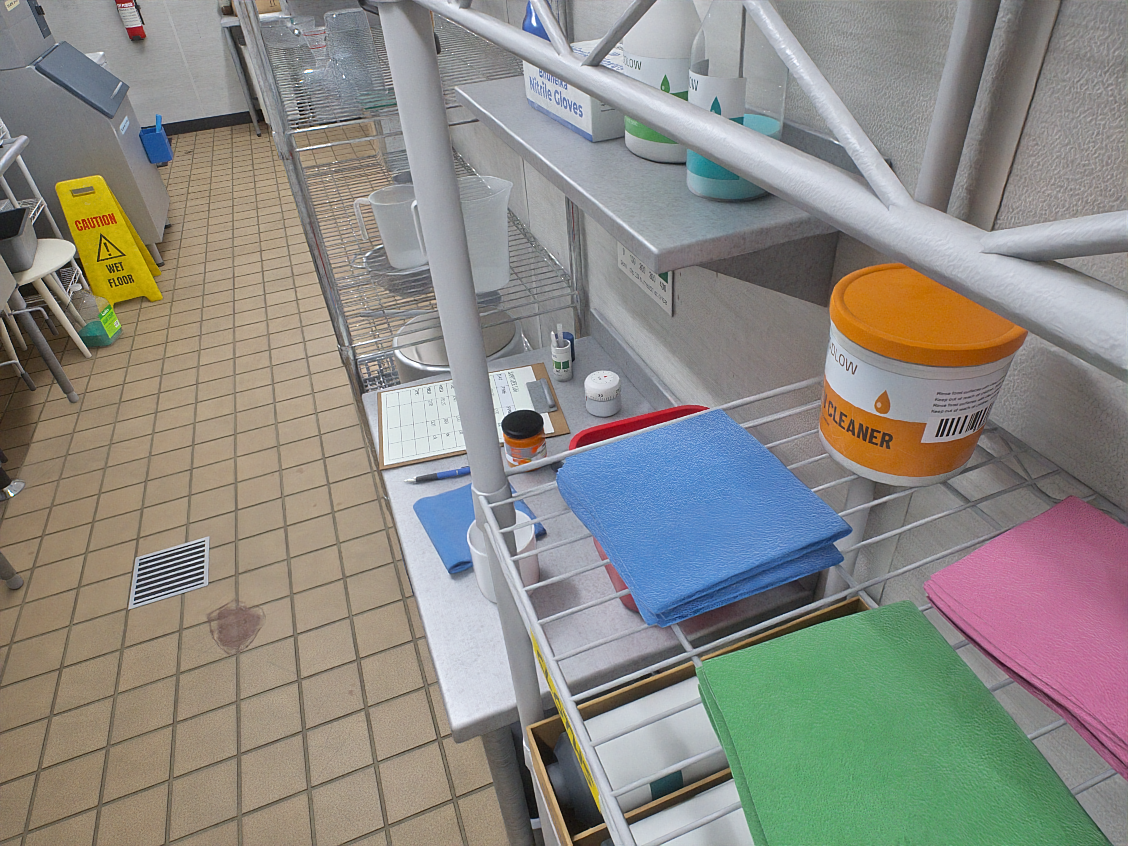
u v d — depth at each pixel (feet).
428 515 3.402
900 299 1.598
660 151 2.385
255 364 10.379
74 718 5.999
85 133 11.806
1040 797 1.062
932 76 1.795
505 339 5.307
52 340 11.400
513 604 2.012
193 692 6.121
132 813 5.335
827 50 2.110
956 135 1.664
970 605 1.346
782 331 2.726
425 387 4.361
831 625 1.321
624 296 4.156
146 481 8.432
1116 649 1.243
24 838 5.249
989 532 2.024
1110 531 1.455
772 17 0.281
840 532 1.489
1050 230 0.197
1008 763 1.102
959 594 1.370
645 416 3.123
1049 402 1.733
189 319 11.647
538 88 2.977
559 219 4.901
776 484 1.600
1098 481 1.668
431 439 3.948
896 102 1.923
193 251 13.925
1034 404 1.774
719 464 1.649
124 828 5.252
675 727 2.205
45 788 5.533
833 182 0.268
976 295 0.220
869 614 1.336
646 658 2.809
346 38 5.761
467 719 2.634
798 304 2.584
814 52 2.163
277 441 8.883
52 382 10.370
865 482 2.323
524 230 5.728
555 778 2.181
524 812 3.309
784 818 1.073
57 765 5.684
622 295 4.181
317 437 8.882
